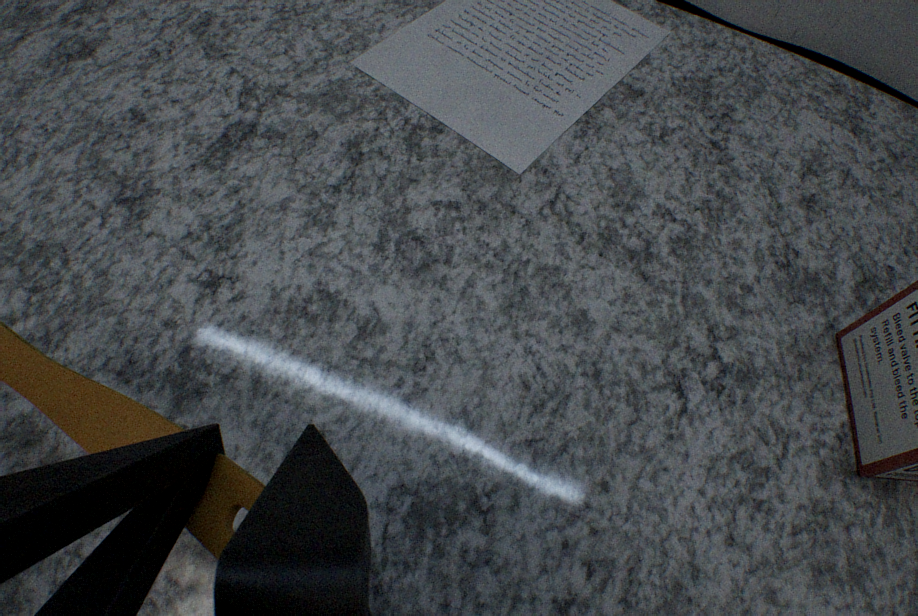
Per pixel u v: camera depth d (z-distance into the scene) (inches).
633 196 13.25
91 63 13.85
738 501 10.10
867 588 9.49
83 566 4.07
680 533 9.75
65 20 14.63
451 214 12.52
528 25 15.90
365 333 10.99
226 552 2.72
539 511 9.73
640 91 15.04
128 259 11.26
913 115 16.17
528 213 12.73
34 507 3.11
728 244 12.86
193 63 14.08
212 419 9.93
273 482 3.79
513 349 11.12
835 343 11.89
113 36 14.40
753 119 15.03
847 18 15.70
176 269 11.25
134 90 13.48
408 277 11.66
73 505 3.45
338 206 12.34
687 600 9.22
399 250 11.95
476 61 14.94
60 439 9.46
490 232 12.39
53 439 9.44
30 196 11.76
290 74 14.13
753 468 10.42
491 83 14.58
